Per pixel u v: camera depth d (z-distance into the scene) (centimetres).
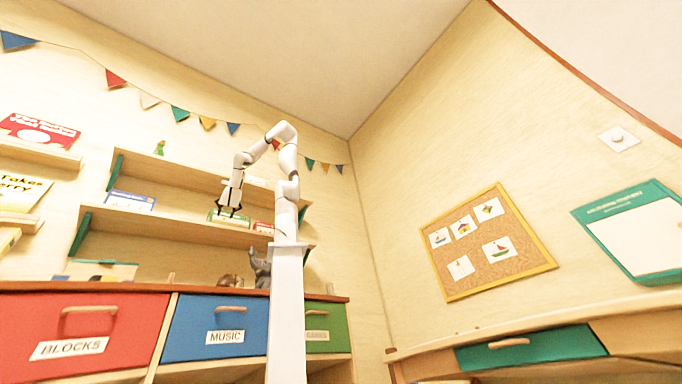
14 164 143.3
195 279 152.5
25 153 142.4
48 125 158.9
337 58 256.0
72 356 85.8
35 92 167.7
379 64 265.2
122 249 143.5
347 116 306.9
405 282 205.8
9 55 173.2
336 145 315.3
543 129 160.9
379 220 247.5
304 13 226.5
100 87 190.2
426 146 226.5
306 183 247.5
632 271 112.7
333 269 208.6
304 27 233.9
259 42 239.1
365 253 238.7
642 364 85.4
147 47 234.8
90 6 215.7
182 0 214.6
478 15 224.5
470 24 228.2
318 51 249.4
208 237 159.4
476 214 174.7
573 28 268.1
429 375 113.2
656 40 291.4
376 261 236.3
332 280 202.3
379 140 282.0
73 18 211.8
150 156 155.6
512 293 150.1
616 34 279.7
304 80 268.6
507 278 151.9
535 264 144.7
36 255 128.3
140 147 179.7
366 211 266.5
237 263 169.7
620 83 323.3
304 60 254.0
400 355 119.9
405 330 195.5
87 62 196.3
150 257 147.5
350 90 282.4
